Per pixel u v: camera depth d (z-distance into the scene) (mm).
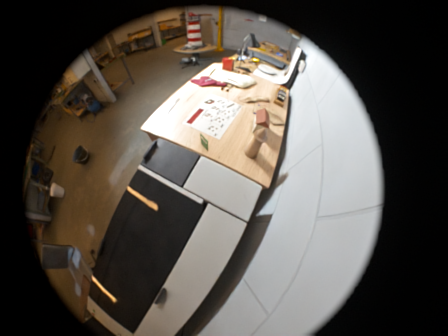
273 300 170
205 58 2224
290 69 643
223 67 711
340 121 156
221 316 288
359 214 82
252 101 604
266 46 1129
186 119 579
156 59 2498
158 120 587
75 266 705
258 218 545
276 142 539
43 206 1111
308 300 97
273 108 605
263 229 435
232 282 410
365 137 77
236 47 2477
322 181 209
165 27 2583
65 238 1203
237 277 401
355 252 65
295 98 582
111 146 1581
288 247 240
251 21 1214
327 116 217
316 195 218
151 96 1843
